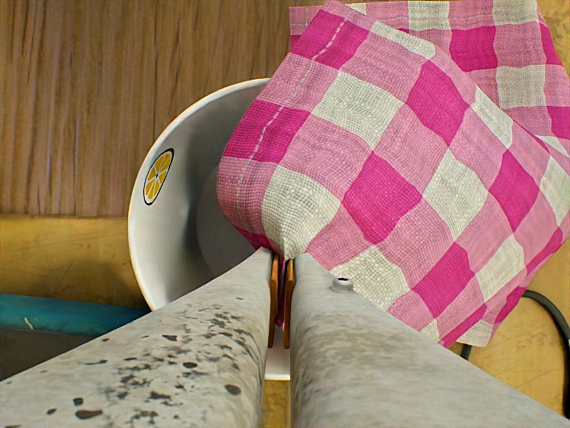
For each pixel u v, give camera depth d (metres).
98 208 0.217
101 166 0.217
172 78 0.216
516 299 0.208
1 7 0.218
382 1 0.214
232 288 0.077
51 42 0.217
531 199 0.148
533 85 0.205
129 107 0.217
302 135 0.115
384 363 0.052
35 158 0.218
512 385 0.217
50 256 0.221
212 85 0.216
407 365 0.052
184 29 0.216
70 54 0.217
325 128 0.117
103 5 0.217
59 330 0.188
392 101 0.127
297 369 0.057
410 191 0.123
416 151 0.126
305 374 0.053
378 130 0.122
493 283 0.150
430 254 0.127
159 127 0.216
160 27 0.216
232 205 0.111
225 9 0.215
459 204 0.130
